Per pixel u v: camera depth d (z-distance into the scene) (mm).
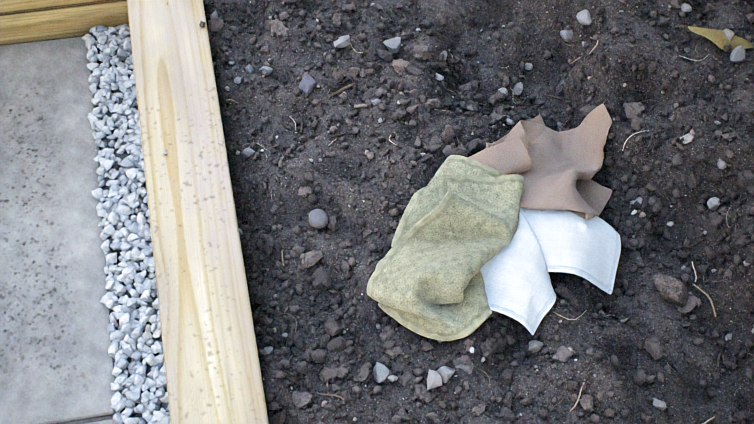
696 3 1441
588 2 1437
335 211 1314
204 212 1269
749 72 1370
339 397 1175
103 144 1878
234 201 1336
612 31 1394
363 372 1177
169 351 1172
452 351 1199
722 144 1304
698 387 1226
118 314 1702
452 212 1243
